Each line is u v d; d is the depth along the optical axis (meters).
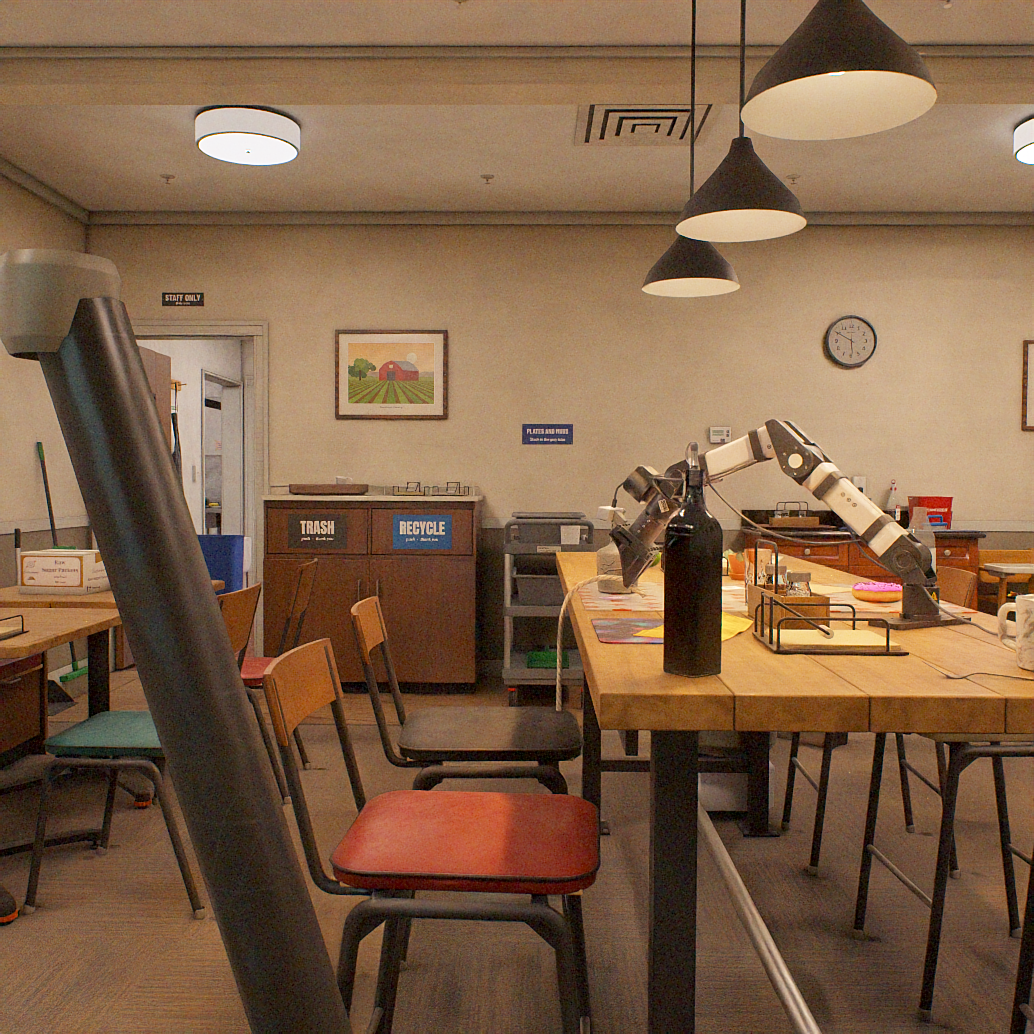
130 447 0.262
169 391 6.899
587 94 3.784
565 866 1.394
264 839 0.267
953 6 3.346
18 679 4.002
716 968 2.435
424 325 5.991
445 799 1.637
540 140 4.684
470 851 1.429
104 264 0.267
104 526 0.263
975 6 3.345
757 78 1.587
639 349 5.974
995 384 5.944
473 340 5.989
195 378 7.959
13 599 3.514
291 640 5.499
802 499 5.986
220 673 0.268
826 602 1.687
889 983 2.366
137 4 3.363
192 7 3.382
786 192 2.261
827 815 3.559
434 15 3.431
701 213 2.265
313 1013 0.267
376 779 3.957
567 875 1.382
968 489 5.967
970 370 5.944
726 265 3.019
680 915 1.401
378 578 5.479
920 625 1.749
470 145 4.759
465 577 5.470
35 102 3.895
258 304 6.004
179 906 2.771
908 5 3.340
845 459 5.974
